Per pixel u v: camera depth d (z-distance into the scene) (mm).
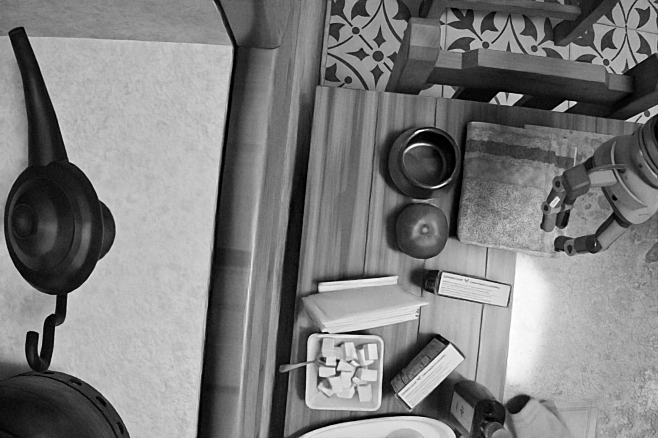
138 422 296
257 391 364
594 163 528
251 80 308
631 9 1602
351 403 744
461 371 775
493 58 714
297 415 770
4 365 297
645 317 780
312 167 793
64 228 248
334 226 788
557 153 766
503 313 781
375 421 749
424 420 749
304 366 775
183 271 301
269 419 814
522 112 800
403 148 727
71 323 299
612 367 775
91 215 259
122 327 299
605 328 778
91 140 306
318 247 786
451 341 778
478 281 711
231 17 270
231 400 297
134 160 305
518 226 756
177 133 306
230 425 296
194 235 303
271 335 731
